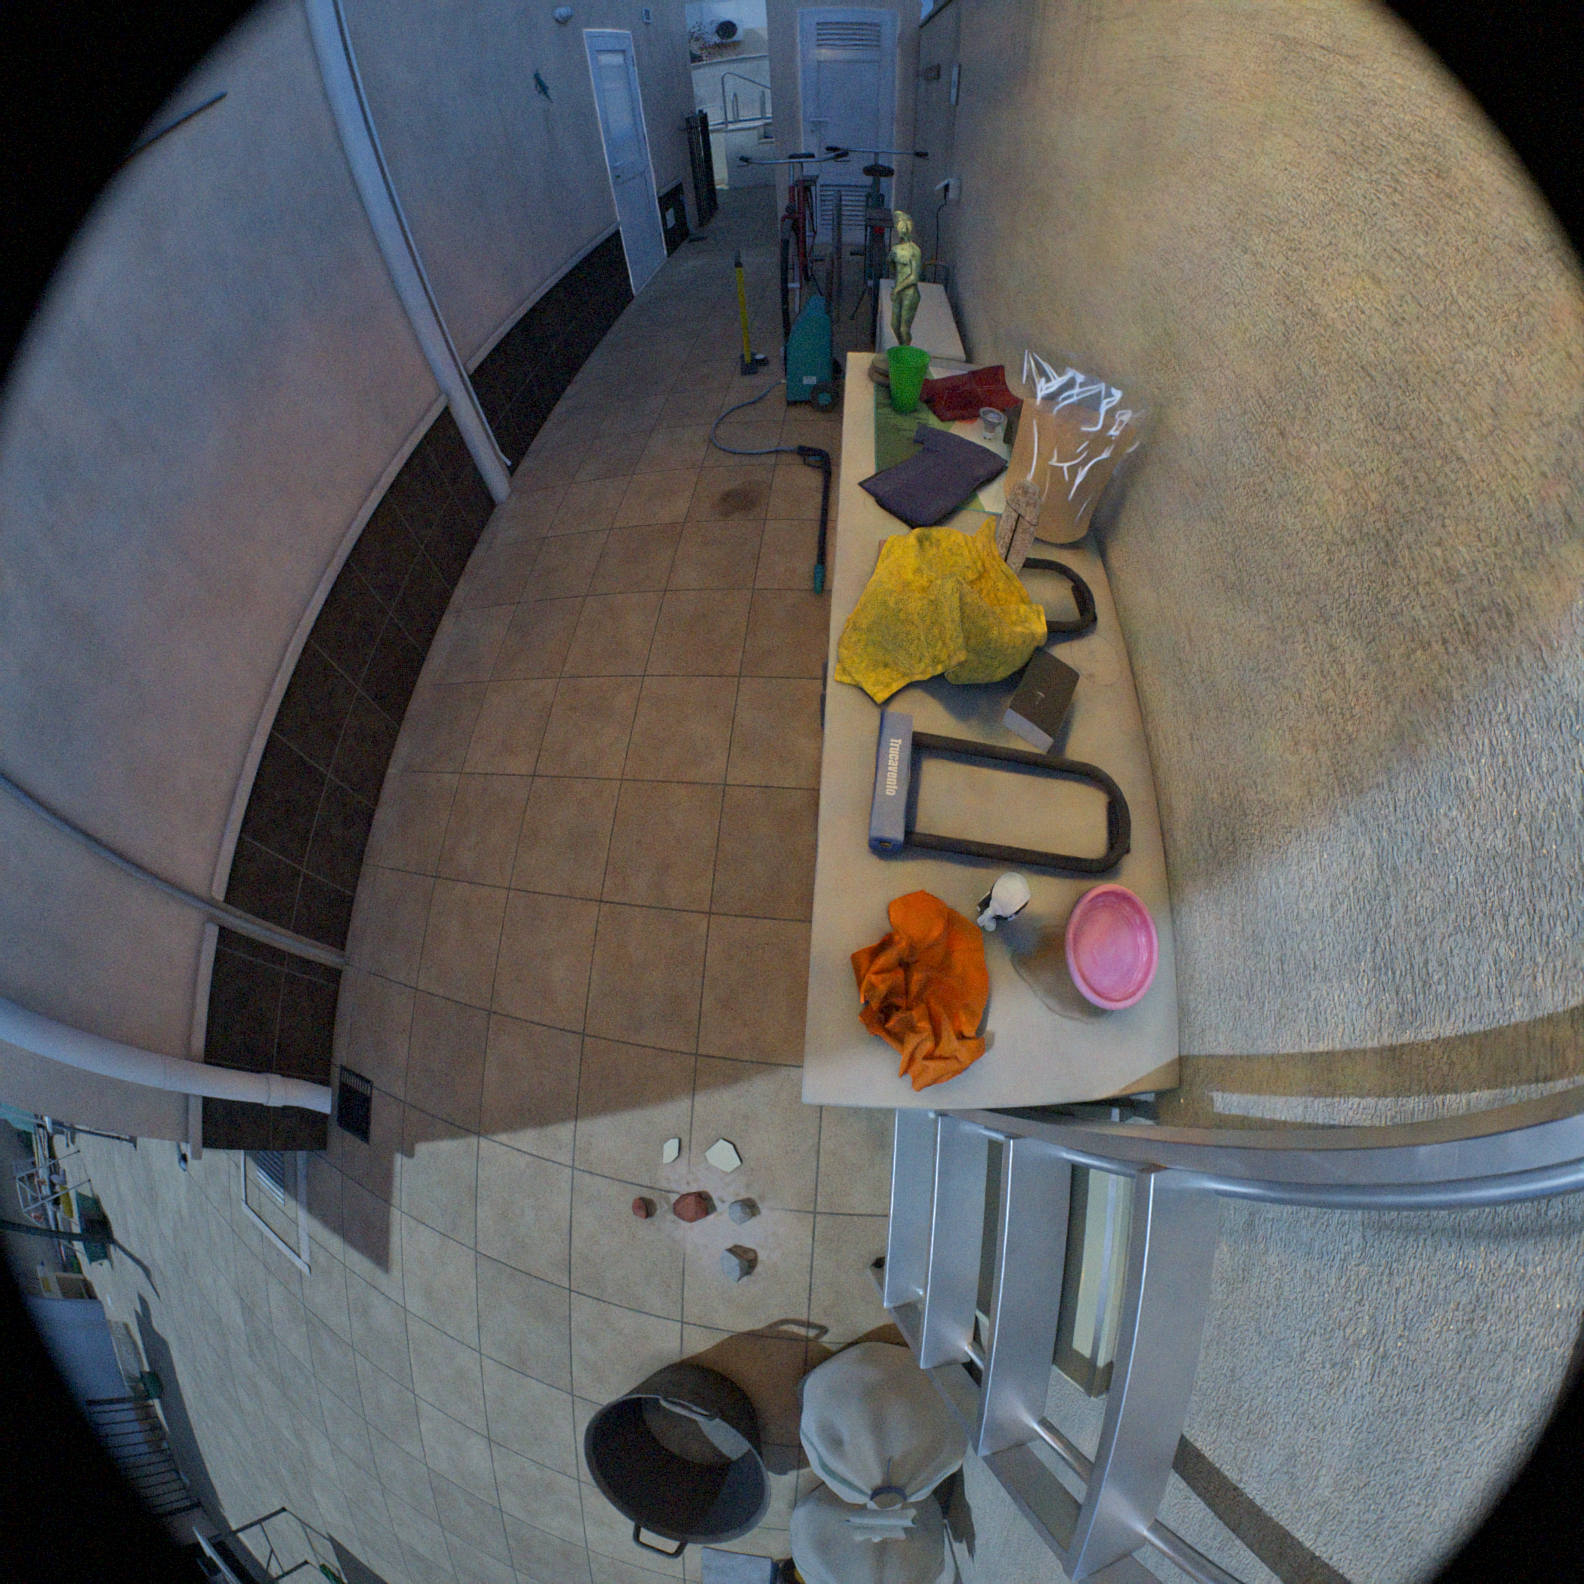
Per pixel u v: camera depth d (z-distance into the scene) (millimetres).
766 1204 1129
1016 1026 518
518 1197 1110
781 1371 967
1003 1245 483
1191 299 373
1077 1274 565
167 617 534
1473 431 90
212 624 704
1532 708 91
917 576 619
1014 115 681
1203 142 219
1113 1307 476
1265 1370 208
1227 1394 236
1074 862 551
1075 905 532
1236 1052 395
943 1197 706
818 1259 1079
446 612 1806
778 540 1824
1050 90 475
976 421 866
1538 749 89
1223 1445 202
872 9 1299
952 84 1084
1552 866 77
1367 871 253
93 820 340
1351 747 274
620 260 2541
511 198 1343
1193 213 302
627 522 1901
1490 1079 103
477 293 1436
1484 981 126
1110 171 427
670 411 2191
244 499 713
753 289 2787
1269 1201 238
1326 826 304
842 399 2170
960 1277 663
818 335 1818
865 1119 1198
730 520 1872
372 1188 1067
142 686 482
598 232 2174
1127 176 392
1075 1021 516
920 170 2237
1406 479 169
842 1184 1144
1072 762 591
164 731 578
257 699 922
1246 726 419
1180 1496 208
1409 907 206
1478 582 124
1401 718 217
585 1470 803
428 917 1376
